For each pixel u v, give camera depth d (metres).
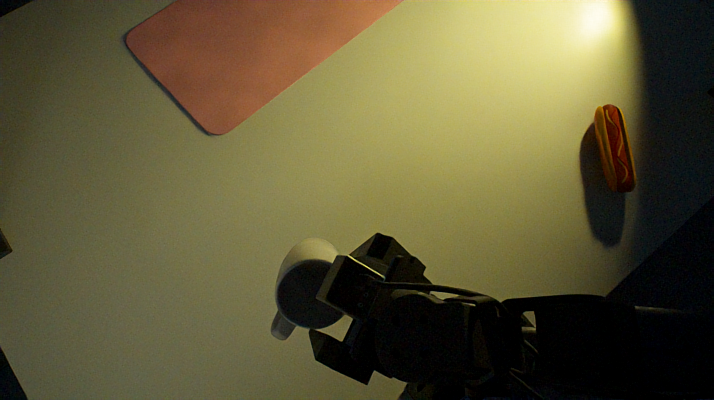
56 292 0.692
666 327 0.373
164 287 0.698
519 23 0.881
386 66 0.841
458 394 0.649
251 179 0.760
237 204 0.745
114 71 0.823
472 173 0.774
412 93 0.823
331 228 0.736
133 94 0.808
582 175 0.778
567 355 0.353
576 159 0.788
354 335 0.445
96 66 0.825
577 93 0.832
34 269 0.702
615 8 0.899
